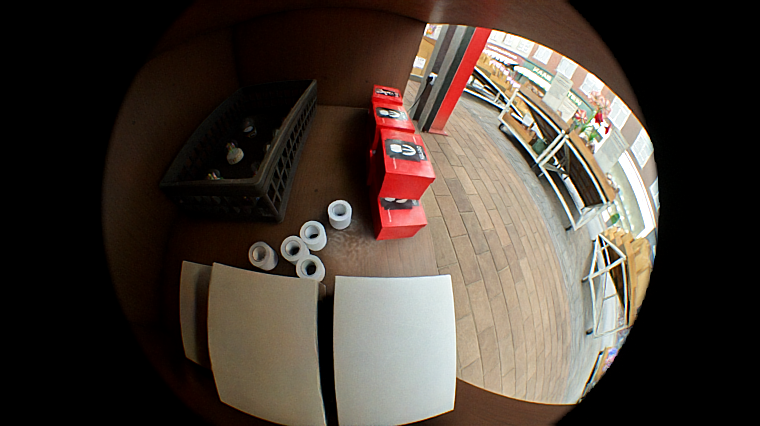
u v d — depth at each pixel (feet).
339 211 1.403
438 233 2.101
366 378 0.429
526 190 3.370
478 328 1.486
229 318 0.411
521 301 1.742
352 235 1.369
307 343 0.467
